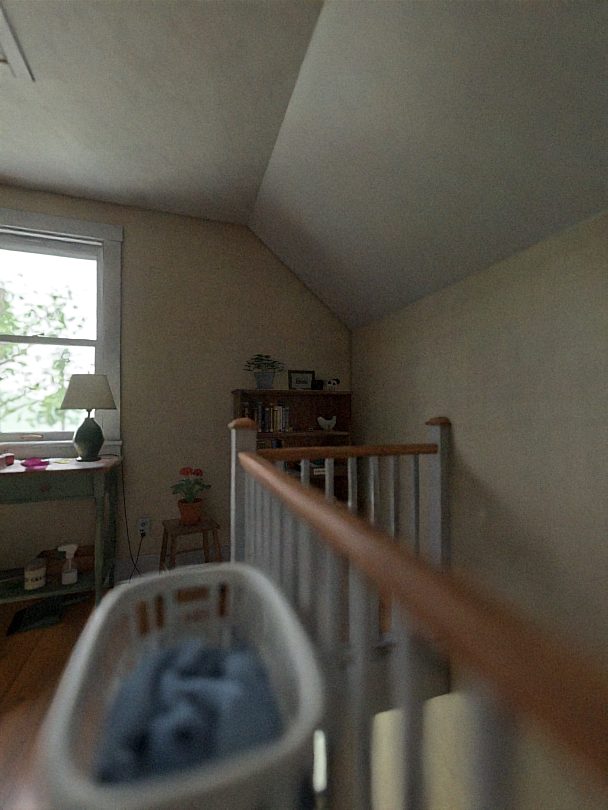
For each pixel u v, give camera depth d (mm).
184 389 2441
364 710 500
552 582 1304
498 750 288
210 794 377
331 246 2158
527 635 272
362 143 1493
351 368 2838
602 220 1155
